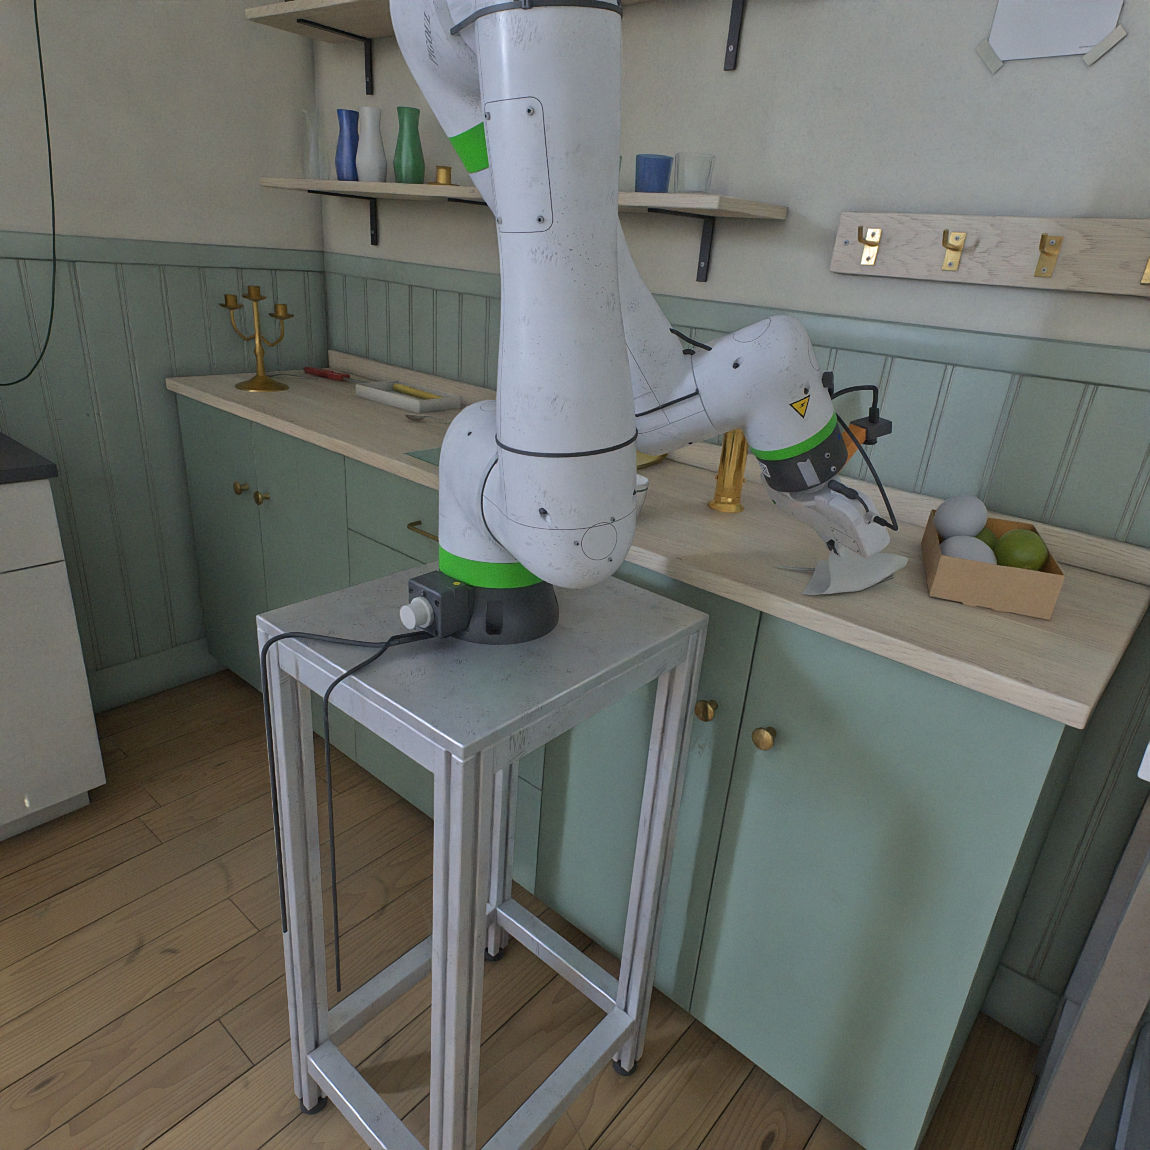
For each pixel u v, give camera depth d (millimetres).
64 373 1833
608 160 584
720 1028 1287
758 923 1179
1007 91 1117
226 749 2018
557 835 1440
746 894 1180
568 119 555
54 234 1691
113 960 1442
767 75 1319
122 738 2031
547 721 803
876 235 1247
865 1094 1129
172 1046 1304
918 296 1251
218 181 1956
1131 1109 1098
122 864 1648
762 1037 1232
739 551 1143
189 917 1537
